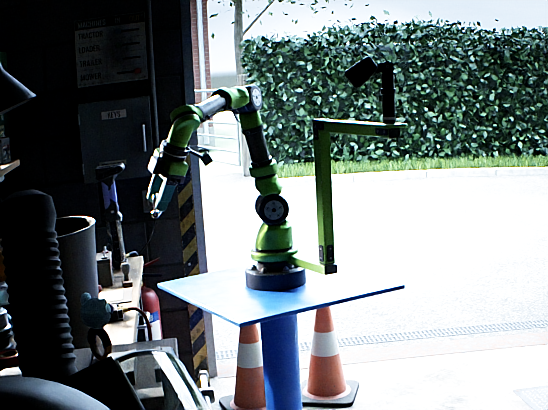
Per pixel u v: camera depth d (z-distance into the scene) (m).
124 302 2.241
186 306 3.465
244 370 3.357
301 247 6.257
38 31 2.872
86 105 2.977
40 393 0.255
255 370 3.356
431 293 4.955
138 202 3.246
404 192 8.549
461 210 7.495
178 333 3.503
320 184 1.988
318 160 1.966
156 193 1.886
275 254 2.177
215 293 2.209
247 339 3.318
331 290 2.180
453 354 3.964
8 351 1.611
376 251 6.031
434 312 4.602
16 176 3.099
